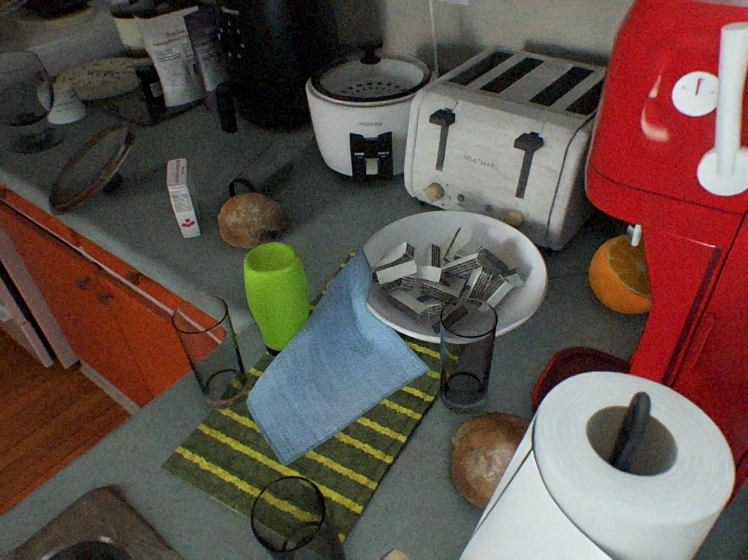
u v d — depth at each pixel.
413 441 0.640
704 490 0.278
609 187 0.434
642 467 0.331
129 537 0.575
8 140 1.241
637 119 0.394
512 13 1.040
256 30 1.067
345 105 0.936
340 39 1.321
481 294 0.754
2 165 1.159
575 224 0.846
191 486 0.615
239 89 1.132
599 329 0.749
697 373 0.479
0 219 1.492
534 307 0.694
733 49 0.327
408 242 0.831
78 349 1.749
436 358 0.722
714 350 0.458
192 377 0.725
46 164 1.155
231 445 0.645
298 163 1.106
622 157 0.415
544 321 0.764
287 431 0.651
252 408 0.659
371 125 0.938
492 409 0.666
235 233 0.893
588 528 0.285
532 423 0.321
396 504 0.587
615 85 0.400
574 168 0.760
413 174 0.922
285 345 0.717
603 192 0.441
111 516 0.592
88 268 1.247
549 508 0.300
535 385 0.658
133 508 0.600
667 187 0.407
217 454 0.638
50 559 0.570
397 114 0.934
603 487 0.280
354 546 0.558
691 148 0.384
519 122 0.792
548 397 0.322
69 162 1.086
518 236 0.793
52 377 1.874
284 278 0.653
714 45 0.348
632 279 0.718
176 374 1.252
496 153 0.819
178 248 0.927
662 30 0.361
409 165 0.920
